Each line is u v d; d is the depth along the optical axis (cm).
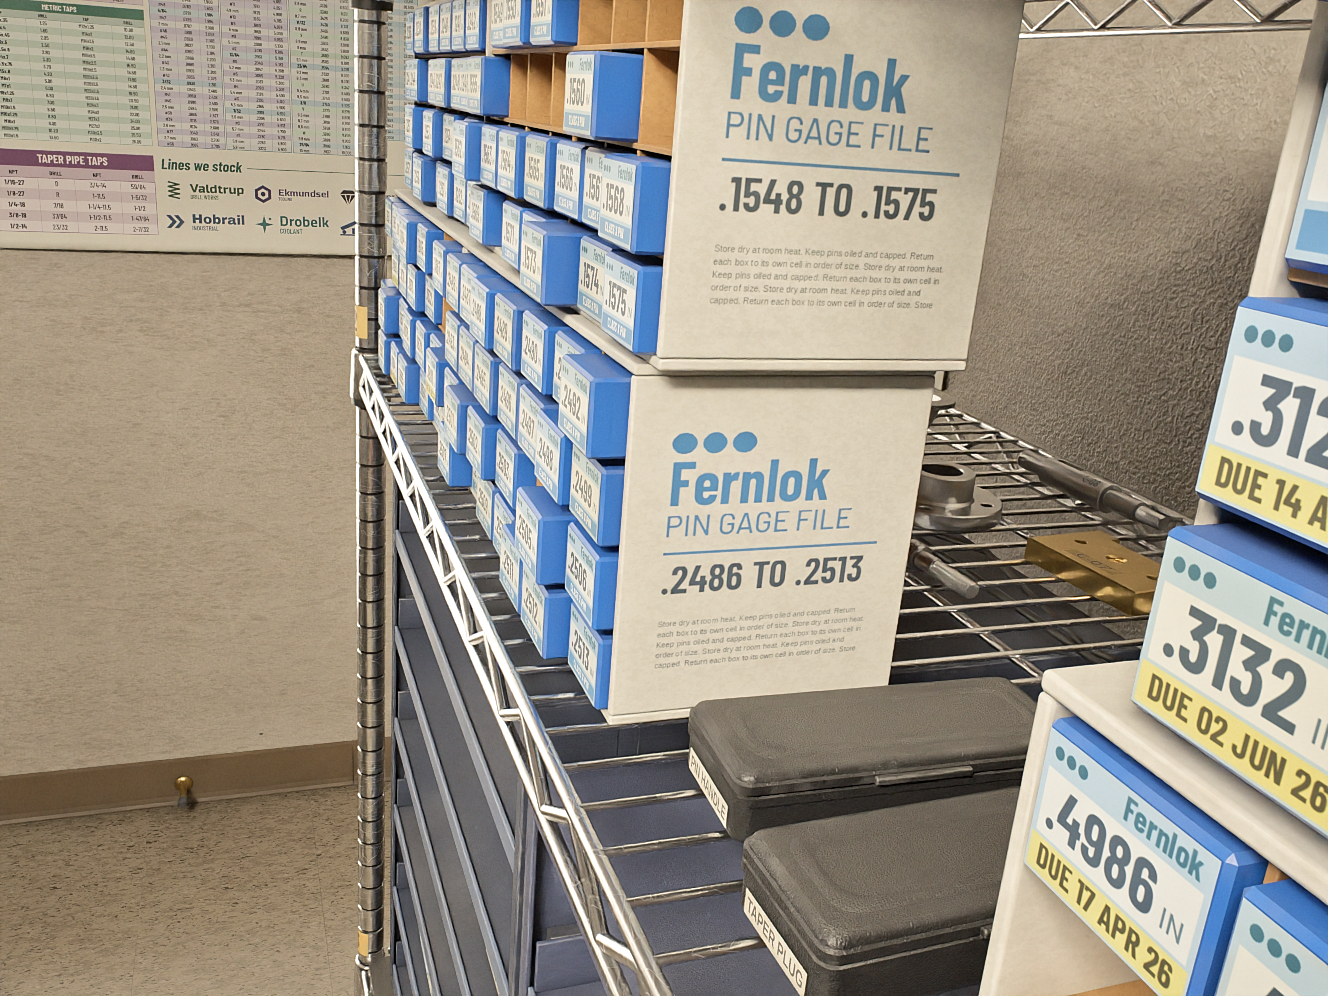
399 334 90.4
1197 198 93.7
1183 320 95.5
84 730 227.2
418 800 94.7
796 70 36.3
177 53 195.1
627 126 40.0
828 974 29.2
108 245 200.0
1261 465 15.3
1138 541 76.4
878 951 29.4
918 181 38.9
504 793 64.9
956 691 42.1
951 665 63.6
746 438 41.0
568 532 44.6
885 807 37.8
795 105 36.7
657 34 39.0
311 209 210.0
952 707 41.0
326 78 203.7
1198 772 16.5
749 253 37.8
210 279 208.4
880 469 43.3
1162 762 16.8
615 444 40.0
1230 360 15.7
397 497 100.3
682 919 46.5
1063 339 109.4
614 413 39.6
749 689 44.6
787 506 42.5
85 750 228.5
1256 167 88.2
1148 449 99.7
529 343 49.3
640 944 32.2
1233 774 16.5
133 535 218.3
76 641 221.2
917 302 40.4
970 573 68.3
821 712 39.9
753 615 43.6
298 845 228.2
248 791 242.1
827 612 44.6
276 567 229.3
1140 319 100.0
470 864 72.9
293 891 215.3
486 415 58.0
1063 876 18.8
